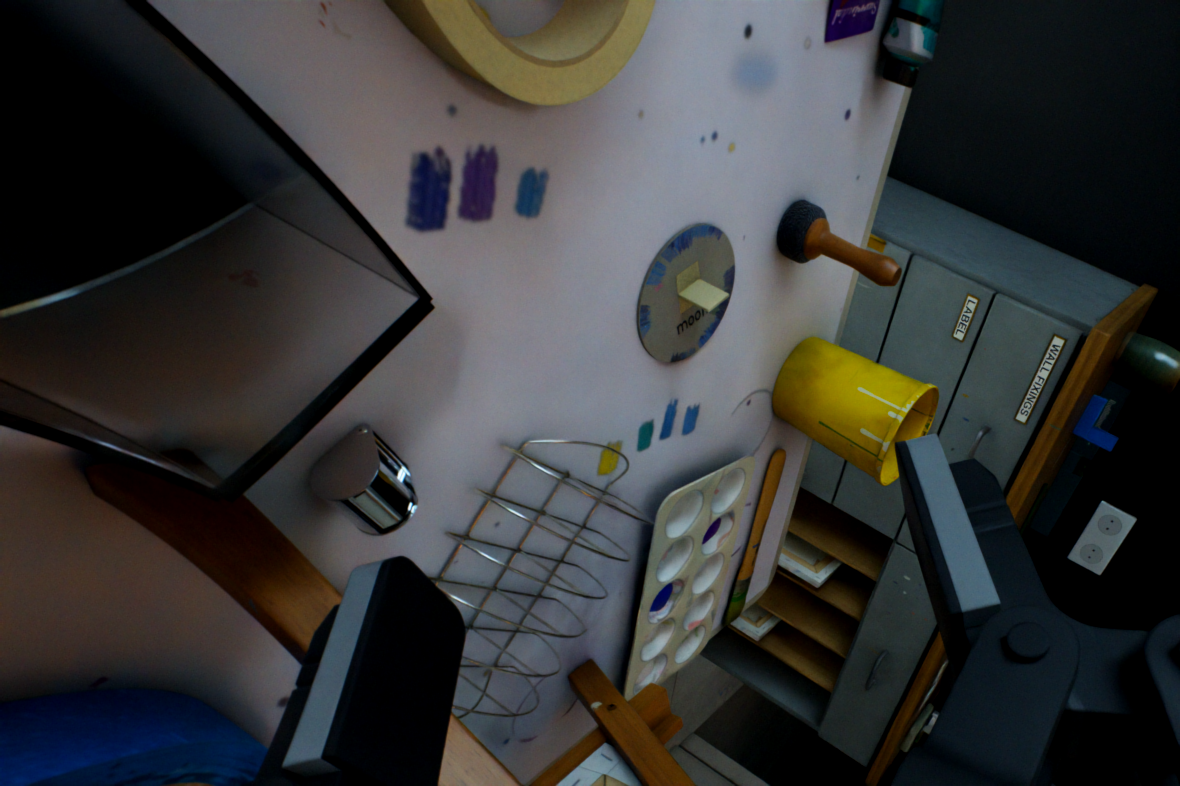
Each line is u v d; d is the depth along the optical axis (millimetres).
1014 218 1443
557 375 376
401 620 114
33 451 224
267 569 230
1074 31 1254
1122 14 1212
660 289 408
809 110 441
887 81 498
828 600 1619
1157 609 1675
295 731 96
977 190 1451
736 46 361
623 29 274
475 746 237
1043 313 1114
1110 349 1145
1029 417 1183
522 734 531
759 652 1948
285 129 225
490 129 275
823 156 481
